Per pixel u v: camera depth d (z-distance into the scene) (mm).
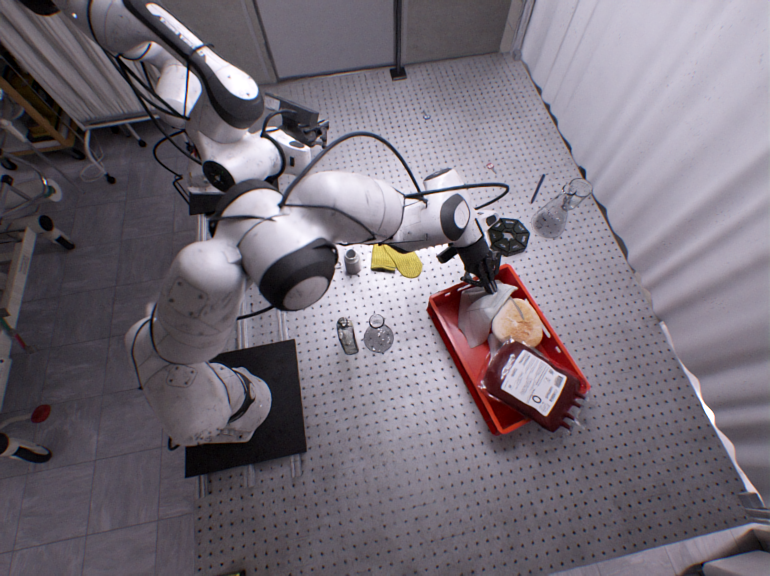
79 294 2153
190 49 636
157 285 2170
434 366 1053
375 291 1149
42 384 1946
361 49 2755
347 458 960
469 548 878
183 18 2372
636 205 1109
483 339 1055
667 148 976
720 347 923
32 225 1997
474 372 1042
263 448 947
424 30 2720
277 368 1029
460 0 2584
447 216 784
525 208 1266
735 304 874
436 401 1014
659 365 1046
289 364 1033
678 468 942
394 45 2773
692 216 932
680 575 1585
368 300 1137
